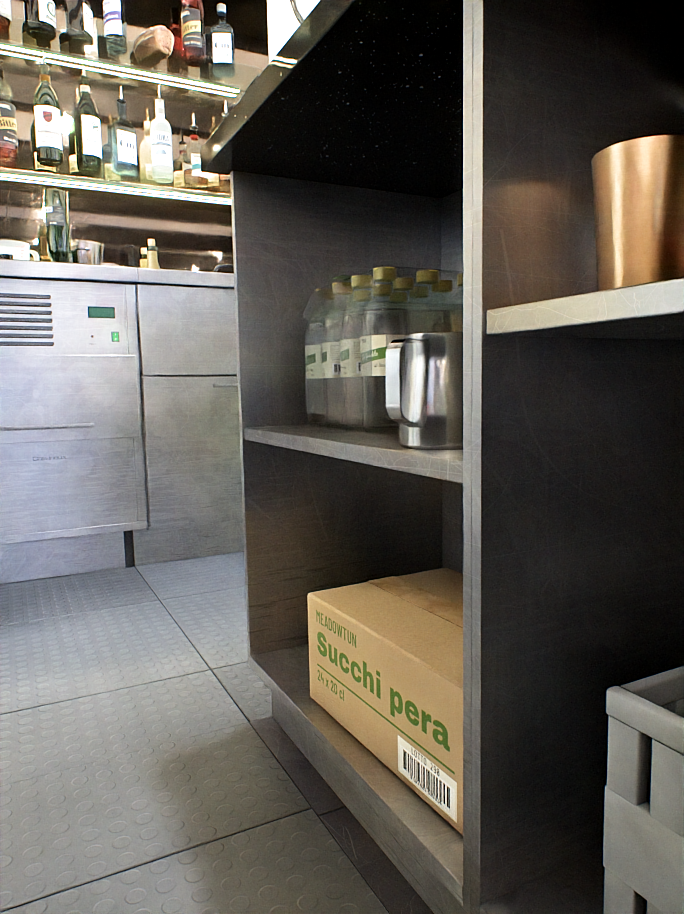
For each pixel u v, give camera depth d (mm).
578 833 616
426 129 868
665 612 645
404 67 697
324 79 721
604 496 592
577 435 570
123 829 855
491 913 557
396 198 1149
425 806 700
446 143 920
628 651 625
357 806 860
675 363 619
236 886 753
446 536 1245
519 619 559
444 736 665
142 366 2012
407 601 886
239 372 1050
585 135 544
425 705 691
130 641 1490
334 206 1097
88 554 2056
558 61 525
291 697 951
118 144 2359
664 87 581
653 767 453
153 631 1549
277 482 1095
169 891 748
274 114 811
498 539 540
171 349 2047
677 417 627
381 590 935
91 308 1937
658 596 638
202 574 2014
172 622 1606
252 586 1091
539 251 533
